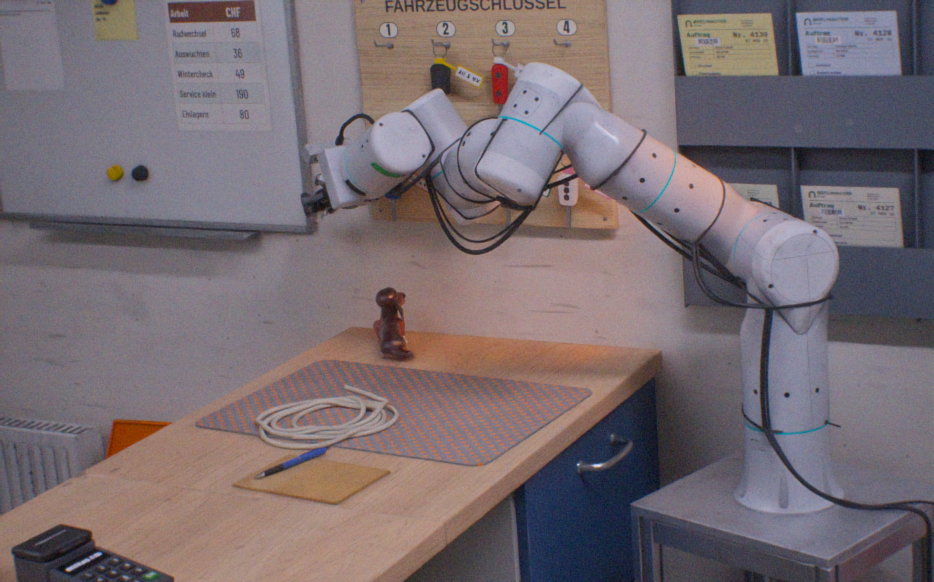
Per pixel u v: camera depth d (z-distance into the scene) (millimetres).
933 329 2692
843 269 2695
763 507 2556
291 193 3167
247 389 2862
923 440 2745
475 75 2889
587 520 2692
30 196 3459
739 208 2532
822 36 2601
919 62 2584
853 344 2758
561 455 2594
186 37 3184
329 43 3061
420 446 2528
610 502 2769
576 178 2855
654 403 2912
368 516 2293
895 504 2534
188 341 3384
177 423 2721
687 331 2886
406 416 2661
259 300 3278
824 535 2466
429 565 2590
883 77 2589
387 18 2974
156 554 2224
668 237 2858
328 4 3042
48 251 3491
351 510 2318
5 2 3360
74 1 3283
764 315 2490
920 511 2519
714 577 2982
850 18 2567
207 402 3401
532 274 2993
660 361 2896
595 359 2876
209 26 3154
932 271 2631
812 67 2634
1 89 3422
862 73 2604
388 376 2862
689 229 2505
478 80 2889
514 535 2511
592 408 2658
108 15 3253
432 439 2553
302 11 3070
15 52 3380
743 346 2544
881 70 2589
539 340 3020
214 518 2328
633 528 2641
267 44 3107
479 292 3051
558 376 2804
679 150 2774
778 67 2694
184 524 2315
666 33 2768
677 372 2914
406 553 2173
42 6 3320
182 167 3266
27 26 3350
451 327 3097
